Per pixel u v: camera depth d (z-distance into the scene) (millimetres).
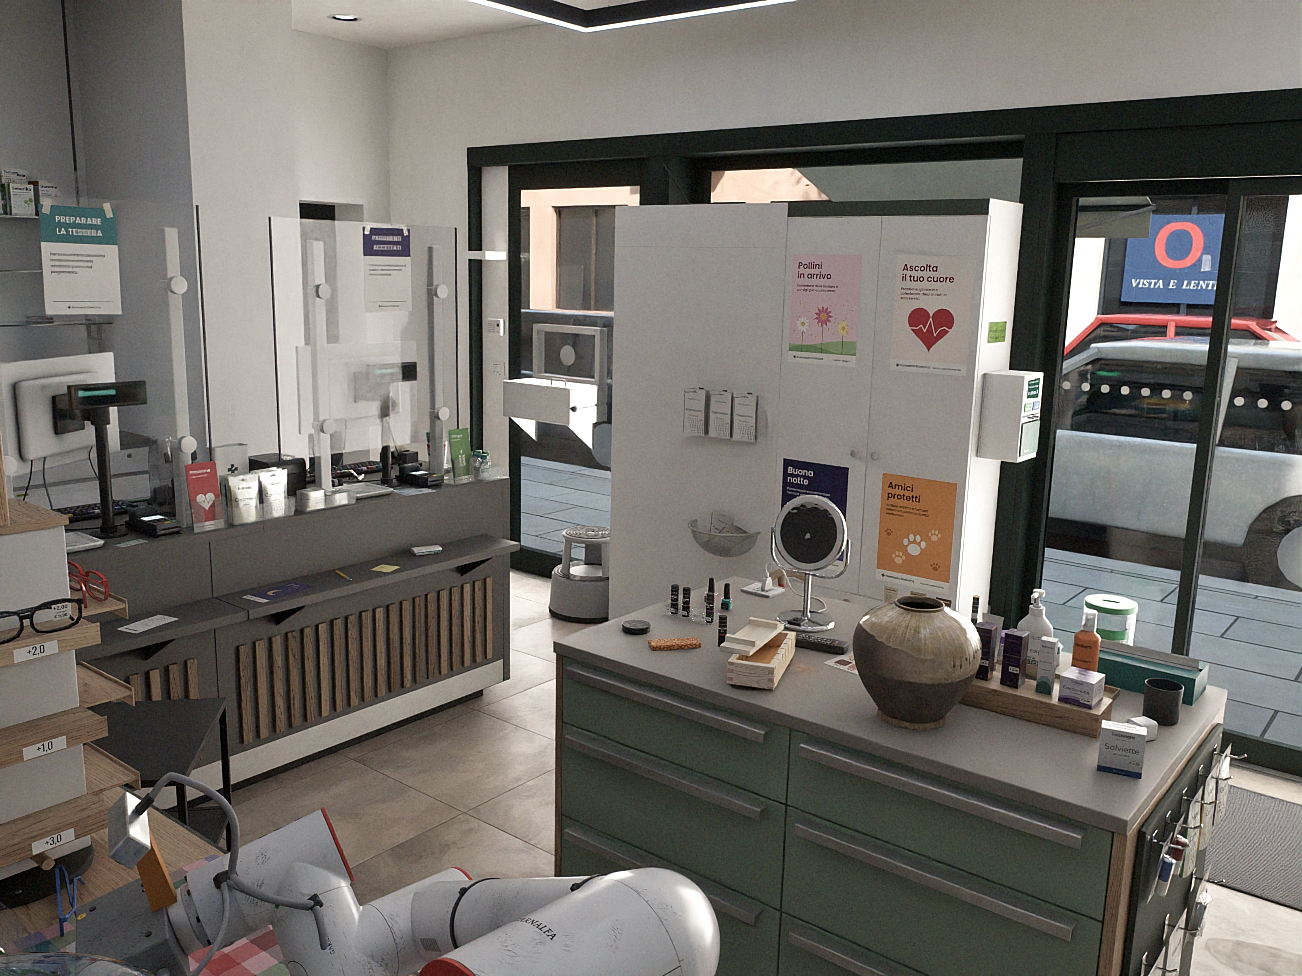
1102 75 4006
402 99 6397
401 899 1075
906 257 4207
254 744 3626
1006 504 4447
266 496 3572
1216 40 3763
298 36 5967
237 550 3476
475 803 3641
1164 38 3862
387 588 3975
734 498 4875
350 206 6519
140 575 3236
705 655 2500
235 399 4931
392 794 3689
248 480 3519
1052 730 2133
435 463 4278
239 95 4744
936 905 2042
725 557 4952
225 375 4877
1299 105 3629
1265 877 3297
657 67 5235
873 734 2094
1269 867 3354
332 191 6270
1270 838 3530
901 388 4298
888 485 4390
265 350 5015
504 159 5934
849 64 4619
